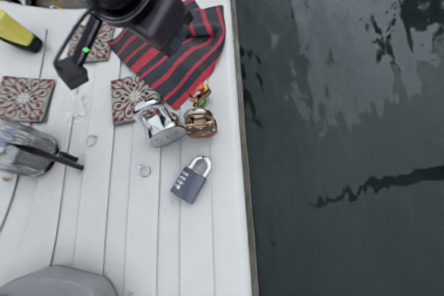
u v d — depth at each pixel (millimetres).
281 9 1711
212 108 410
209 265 337
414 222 1243
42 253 361
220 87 420
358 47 1567
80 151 408
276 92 1524
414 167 1320
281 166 1386
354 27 1614
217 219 356
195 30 433
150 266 343
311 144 1408
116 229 365
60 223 375
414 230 1233
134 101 414
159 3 211
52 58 472
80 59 231
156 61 435
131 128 412
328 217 1285
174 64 424
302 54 1587
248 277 337
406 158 1337
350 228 1259
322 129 1428
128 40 452
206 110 316
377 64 1520
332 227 1269
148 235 356
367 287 1177
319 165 1369
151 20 213
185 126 339
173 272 341
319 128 1431
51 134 419
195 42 445
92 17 213
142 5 201
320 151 1391
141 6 201
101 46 456
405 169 1320
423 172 1309
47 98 434
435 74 1465
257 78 1564
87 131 418
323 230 1269
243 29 1686
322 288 1191
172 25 232
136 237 356
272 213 1316
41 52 474
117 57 454
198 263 339
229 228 351
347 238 1247
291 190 1343
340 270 1207
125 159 397
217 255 342
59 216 379
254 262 846
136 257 348
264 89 1537
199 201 363
